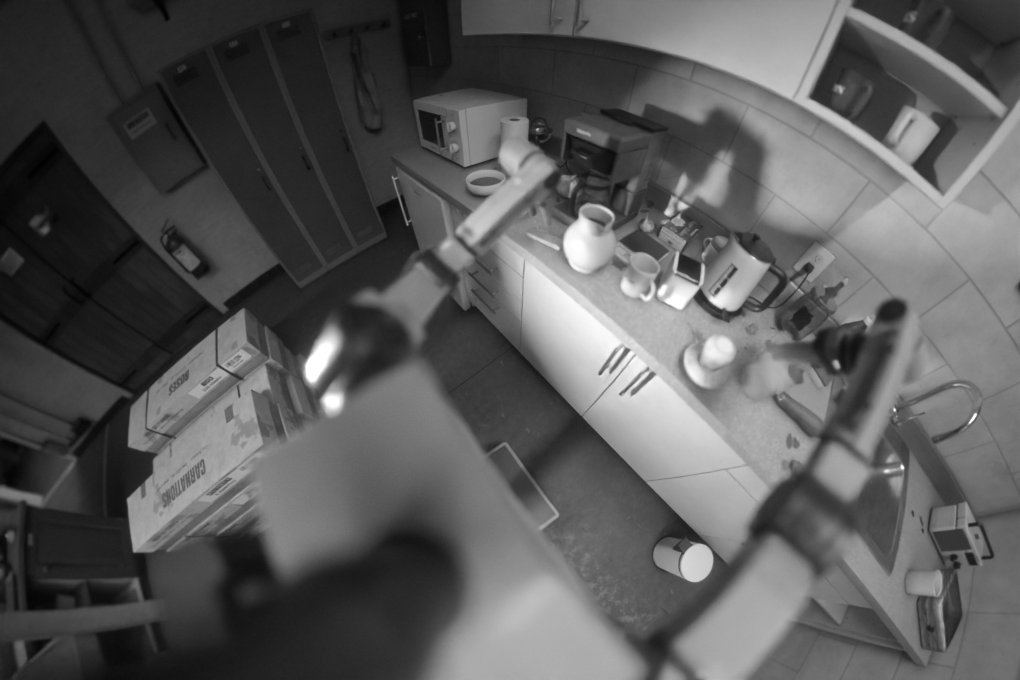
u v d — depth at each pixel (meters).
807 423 0.464
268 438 0.718
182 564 0.068
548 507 0.980
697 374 0.533
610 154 0.580
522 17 0.524
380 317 0.234
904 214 0.282
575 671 0.082
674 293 0.642
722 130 0.586
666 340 0.627
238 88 0.722
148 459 0.981
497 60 1.003
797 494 0.152
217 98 0.674
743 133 0.543
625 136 0.536
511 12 0.530
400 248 2.114
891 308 0.162
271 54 0.717
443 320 1.738
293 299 1.827
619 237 0.830
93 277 0.654
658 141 0.776
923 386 0.344
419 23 0.956
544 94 0.981
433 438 0.152
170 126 0.656
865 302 0.466
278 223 1.424
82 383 0.727
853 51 0.178
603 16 0.400
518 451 1.327
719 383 0.512
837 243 0.479
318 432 0.148
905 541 0.253
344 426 0.151
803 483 0.157
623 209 0.820
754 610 0.108
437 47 1.086
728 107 0.527
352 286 1.893
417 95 1.693
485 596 0.106
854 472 0.137
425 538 0.120
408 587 0.063
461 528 0.125
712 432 0.601
